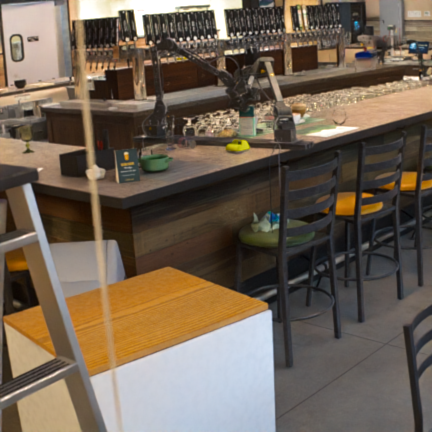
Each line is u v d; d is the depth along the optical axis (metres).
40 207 4.235
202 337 2.579
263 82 7.706
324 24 8.630
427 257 5.502
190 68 7.789
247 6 8.031
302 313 4.666
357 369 3.899
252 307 2.751
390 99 5.908
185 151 4.204
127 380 2.407
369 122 4.841
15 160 4.287
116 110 6.492
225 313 2.712
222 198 4.179
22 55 10.745
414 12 15.117
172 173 3.663
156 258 3.869
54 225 4.178
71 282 3.338
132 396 2.430
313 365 3.981
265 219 4.053
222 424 2.711
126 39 6.513
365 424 3.369
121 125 6.502
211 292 2.919
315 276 5.186
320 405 3.570
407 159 5.675
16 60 10.672
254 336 2.735
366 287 5.013
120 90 7.148
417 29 15.173
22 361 2.724
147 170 3.680
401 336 4.243
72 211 4.033
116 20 6.697
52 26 11.047
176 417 2.565
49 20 10.990
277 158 3.998
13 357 2.790
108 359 2.399
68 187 3.514
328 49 13.158
